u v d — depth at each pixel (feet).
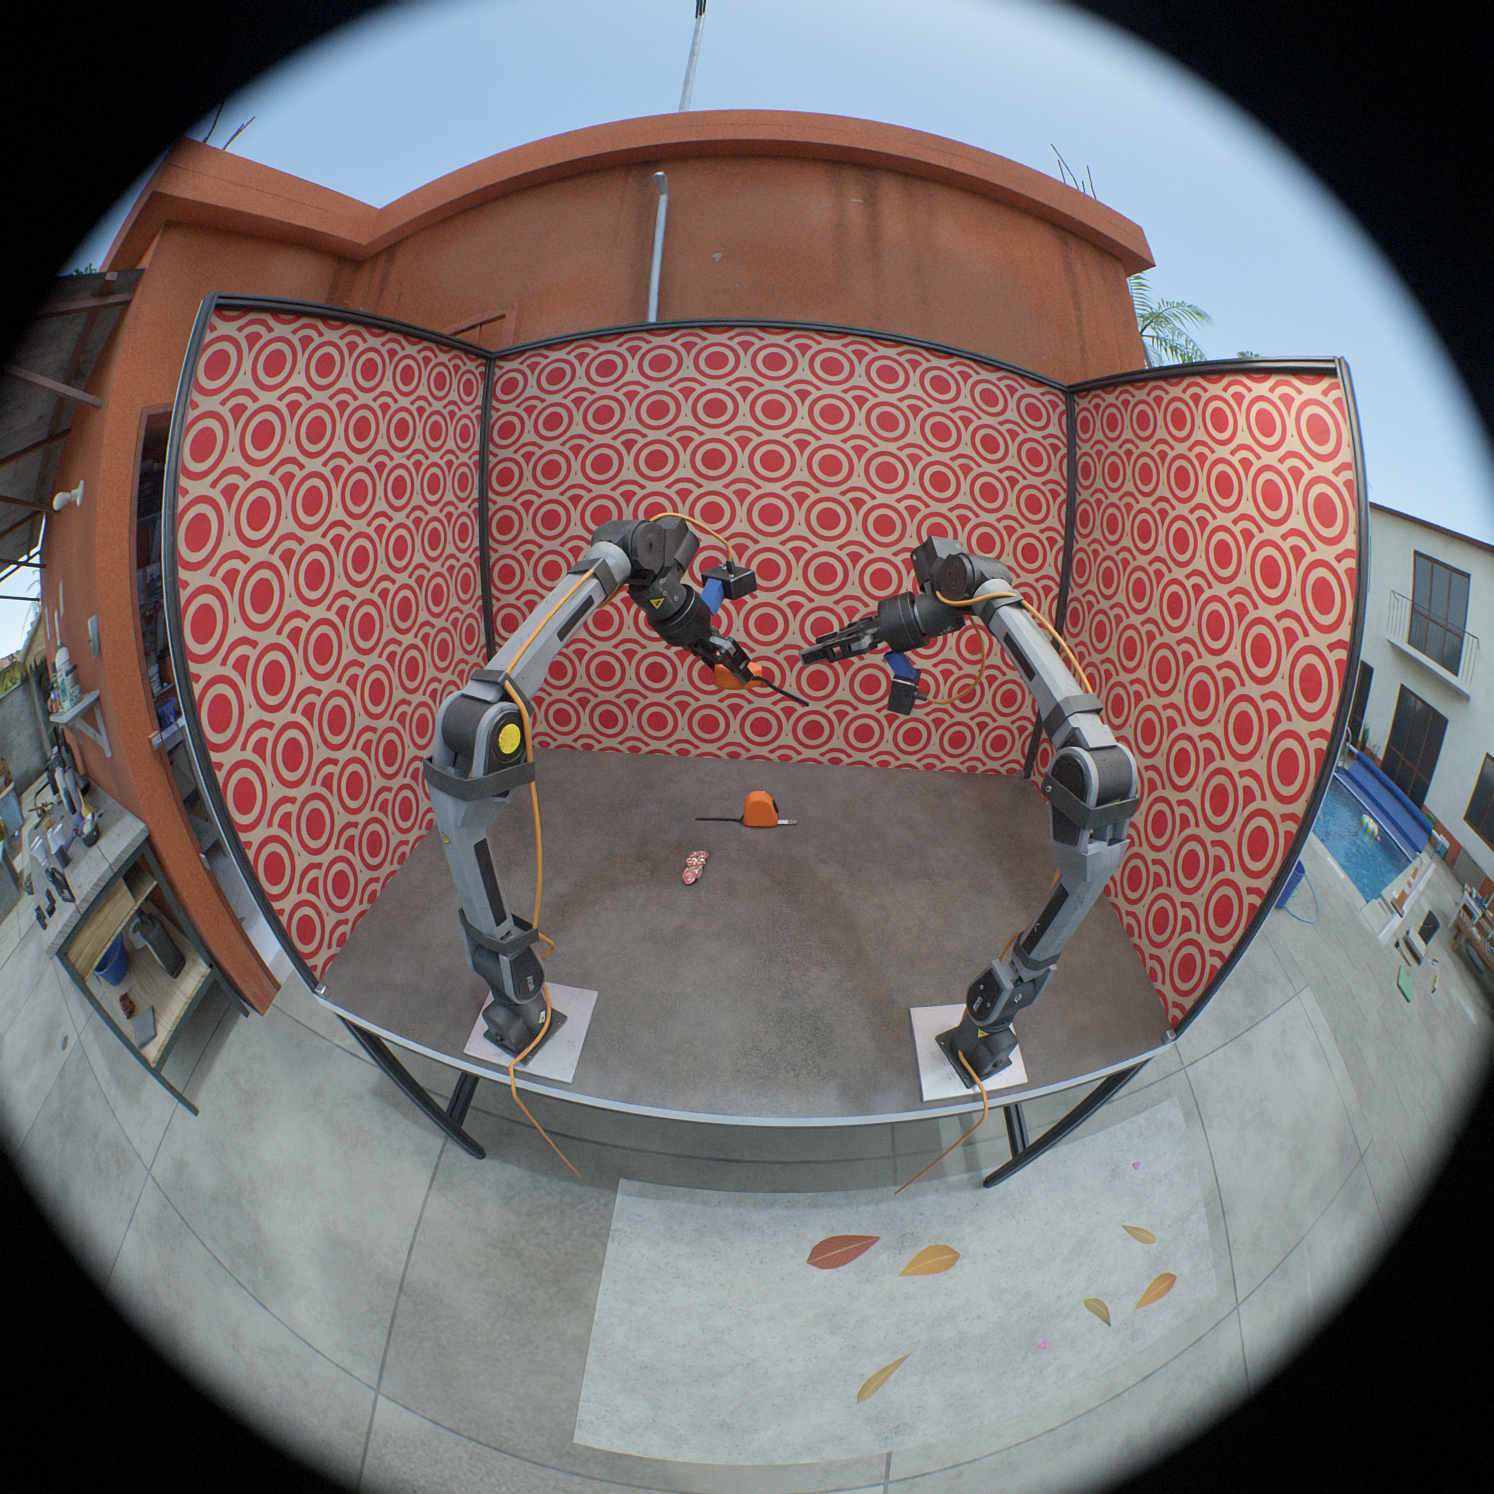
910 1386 0.873
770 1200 2.954
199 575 1.007
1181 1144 2.151
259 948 4.299
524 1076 1.730
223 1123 1.773
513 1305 1.636
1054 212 1.746
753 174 2.396
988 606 1.616
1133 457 2.045
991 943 2.451
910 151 1.668
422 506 2.652
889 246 2.841
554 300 3.368
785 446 3.140
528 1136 3.331
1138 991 1.919
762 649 3.845
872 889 2.901
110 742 1.773
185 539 0.853
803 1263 2.343
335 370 1.358
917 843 3.289
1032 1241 2.004
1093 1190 2.242
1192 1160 1.865
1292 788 1.061
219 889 3.147
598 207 2.675
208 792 1.215
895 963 2.390
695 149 2.058
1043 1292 1.398
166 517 0.674
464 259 2.889
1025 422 2.776
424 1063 3.767
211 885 3.022
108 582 1.159
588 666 4.000
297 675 1.824
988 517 3.200
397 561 2.537
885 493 3.229
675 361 2.864
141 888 2.044
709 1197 2.981
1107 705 2.847
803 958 2.446
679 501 3.381
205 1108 1.743
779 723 4.102
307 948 1.829
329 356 1.252
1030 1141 3.061
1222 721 1.635
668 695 4.065
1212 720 1.723
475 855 1.470
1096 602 2.902
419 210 1.992
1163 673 2.178
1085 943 2.337
